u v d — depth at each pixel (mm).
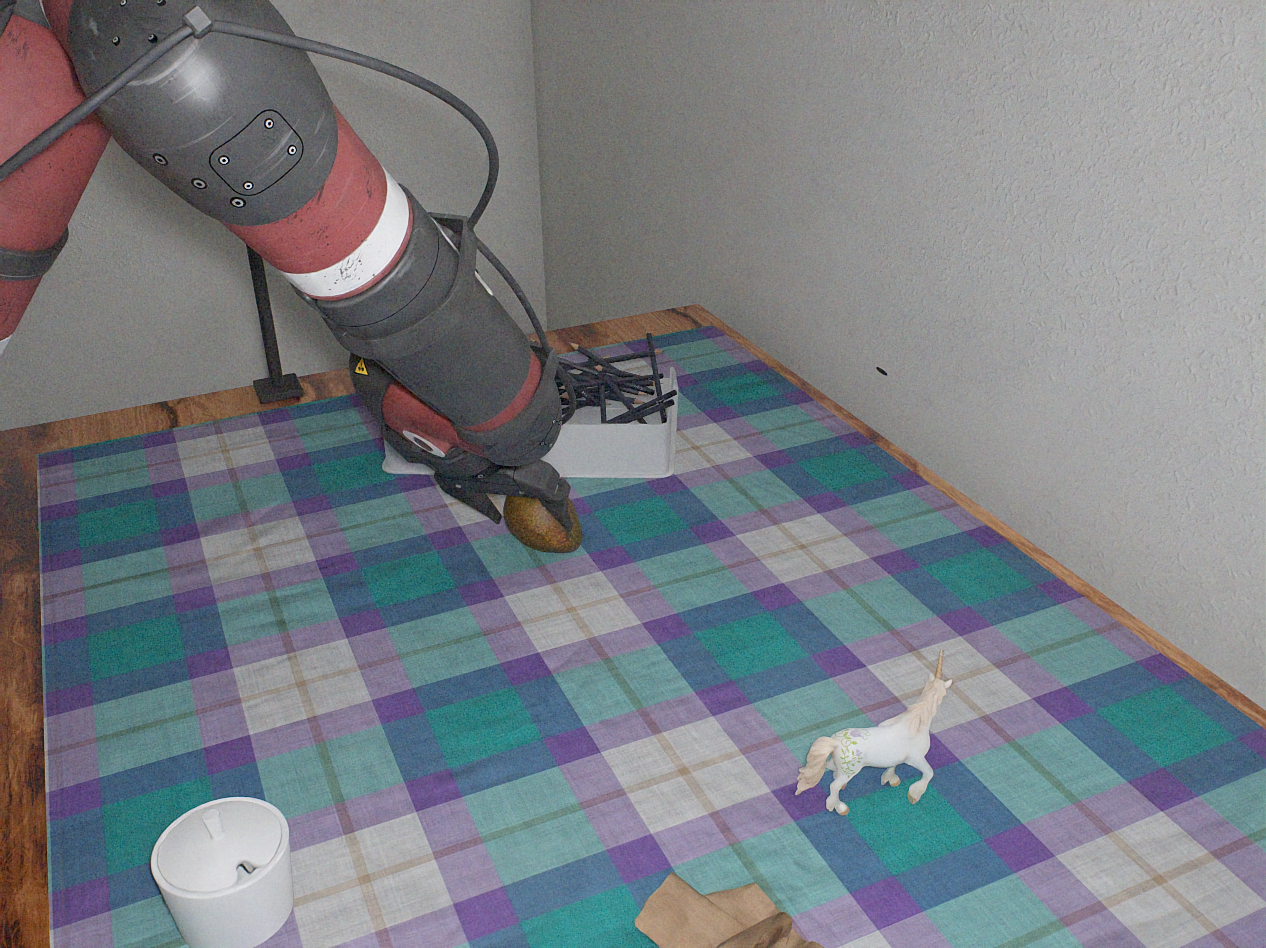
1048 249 1258
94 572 1269
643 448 1415
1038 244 1270
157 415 1601
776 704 1067
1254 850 911
